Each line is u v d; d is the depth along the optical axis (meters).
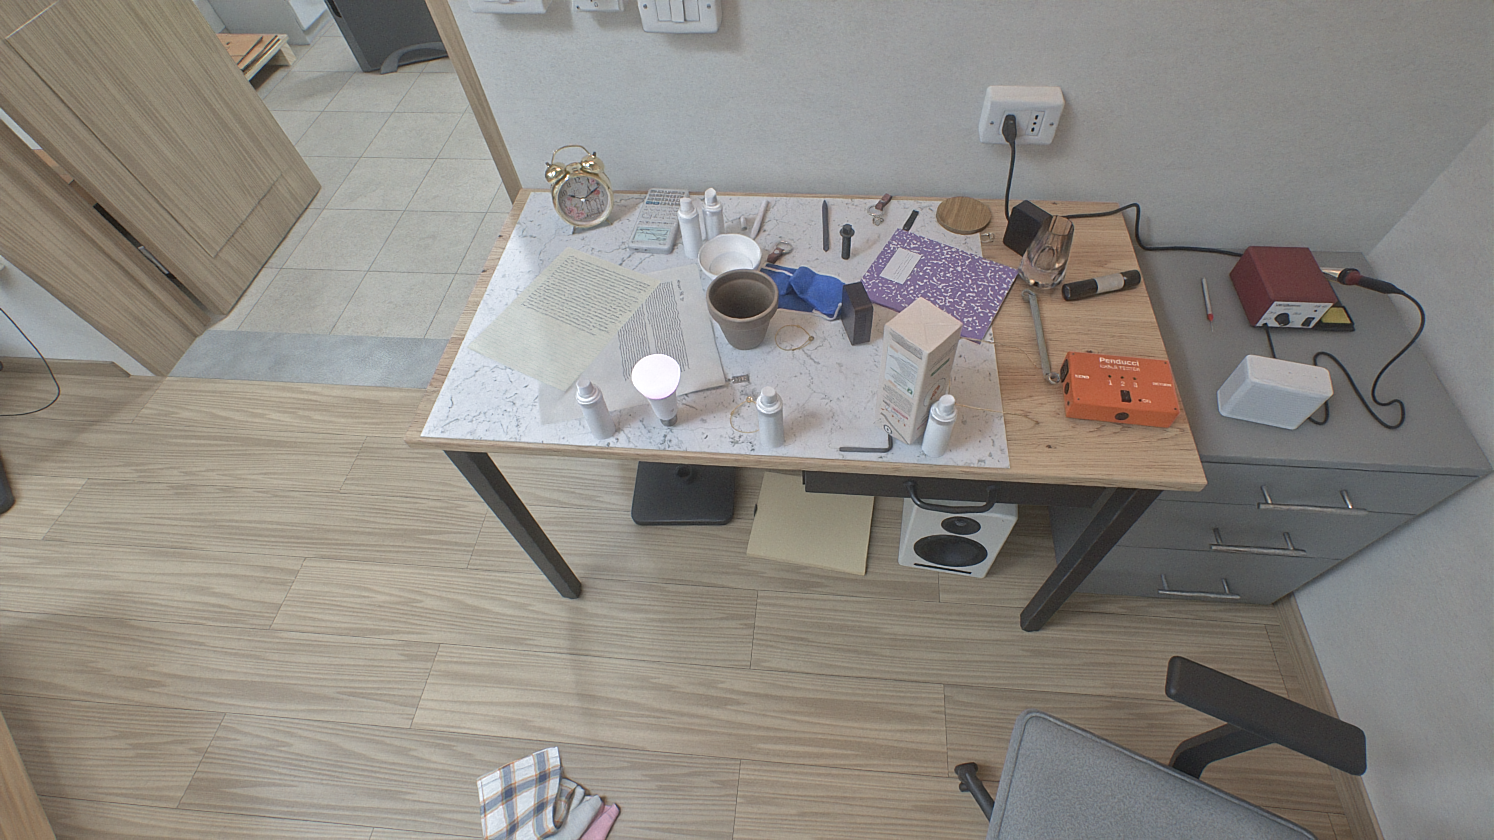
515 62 1.207
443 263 2.410
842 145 1.287
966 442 1.005
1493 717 1.088
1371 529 1.242
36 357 2.130
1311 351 1.205
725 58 1.169
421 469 1.919
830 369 1.093
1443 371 1.204
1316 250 1.385
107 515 1.874
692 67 1.187
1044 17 1.070
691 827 1.395
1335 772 1.392
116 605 1.723
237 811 1.446
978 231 1.261
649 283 1.220
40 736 1.550
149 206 2.023
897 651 1.582
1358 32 1.050
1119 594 1.589
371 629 1.660
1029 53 1.117
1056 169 1.287
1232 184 1.280
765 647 1.599
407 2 3.010
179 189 2.107
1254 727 0.858
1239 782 1.403
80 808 1.463
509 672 1.589
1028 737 1.053
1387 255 1.337
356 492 1.884
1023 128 1.180
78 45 1.817
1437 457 1.075
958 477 0.997
